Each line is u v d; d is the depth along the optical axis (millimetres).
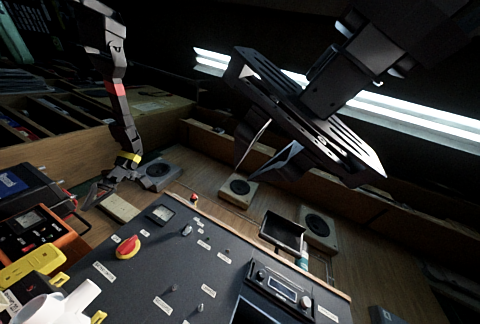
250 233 882
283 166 125
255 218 974
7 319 221
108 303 309
